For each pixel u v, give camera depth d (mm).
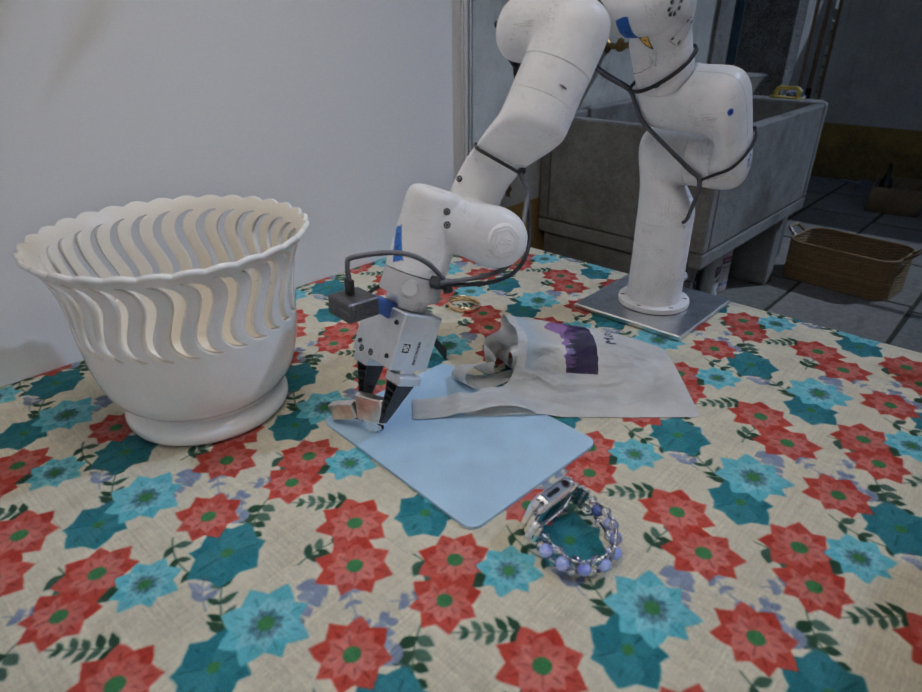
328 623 564
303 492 718
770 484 726
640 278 1112
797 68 4486
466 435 806
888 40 4632
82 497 713
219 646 544
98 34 879
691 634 552
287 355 820
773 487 721
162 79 957
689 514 683
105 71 899
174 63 962
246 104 1065
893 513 683
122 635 555
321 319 1125
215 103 1026
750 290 3105
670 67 876
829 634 552
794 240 3176
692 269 2402
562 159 2535
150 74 942
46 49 841
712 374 946
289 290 805
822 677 516
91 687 512
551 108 732
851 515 681
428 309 1160
